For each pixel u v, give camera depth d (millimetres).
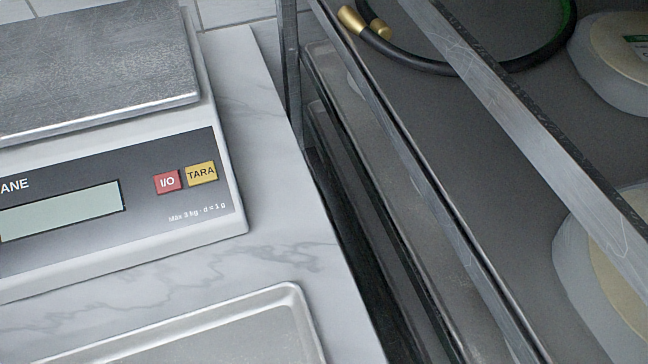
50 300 369
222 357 338
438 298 380
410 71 415
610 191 185
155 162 371
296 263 390
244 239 406
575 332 261
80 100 371
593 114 378
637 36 403
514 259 292
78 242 348
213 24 611
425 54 431
